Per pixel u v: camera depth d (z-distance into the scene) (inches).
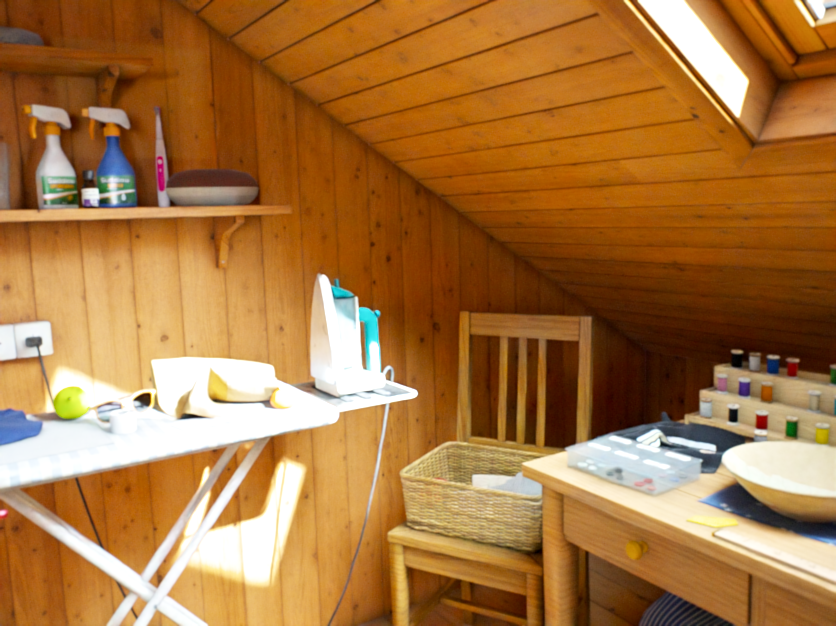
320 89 75.37
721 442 59.90
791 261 64.66
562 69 53.07
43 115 62.31
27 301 66.52
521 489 73.26
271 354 79.80
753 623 44.03
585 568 78.98
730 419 64.35
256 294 78.22
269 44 70.77
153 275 72.30
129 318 71.46
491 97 61.20
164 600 59.52
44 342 66.01
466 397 84.59
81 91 67.29
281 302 79.85
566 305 103.07
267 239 78.31
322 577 85.92
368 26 59.36
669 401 110.17
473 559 68.54
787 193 54.91
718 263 71.78
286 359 80.81
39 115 62.05
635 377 112.41
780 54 48.81
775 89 50.87
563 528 57.33
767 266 67.66
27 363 67.00
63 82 66.42
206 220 74.59
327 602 86.61
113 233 69.93
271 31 67.98
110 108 64.84
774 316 78.16
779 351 87.22
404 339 88.99
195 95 72.82
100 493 71.54
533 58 53.18
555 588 58.44
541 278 100.05
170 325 73.65
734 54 48.08
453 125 69.36
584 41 48.72
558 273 96.82
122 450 48.86
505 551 68.28
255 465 80.02
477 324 83.76
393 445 89.57
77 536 55.45
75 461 47.23
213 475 61.76
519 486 73.67
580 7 45.77
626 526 51.56
